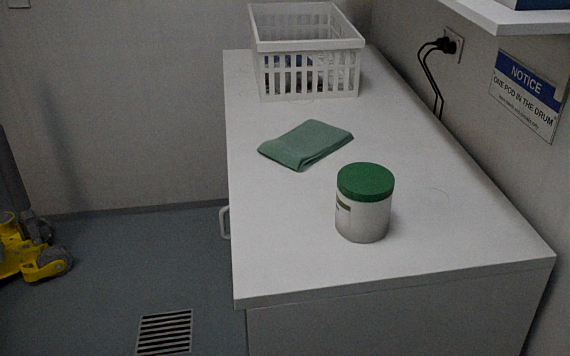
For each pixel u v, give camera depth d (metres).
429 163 1.207
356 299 0.877
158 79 2.043
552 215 0.981
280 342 0.897
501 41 1.116
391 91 1.589
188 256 2.126
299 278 0.858
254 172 1.147
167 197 2.359
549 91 0.955
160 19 1.918
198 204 2.415
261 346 0.891
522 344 1.071
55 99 1.998
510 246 0.949
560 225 0.959
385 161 1.209
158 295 1.930
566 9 0.785
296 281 0.851
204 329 1.797
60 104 2.013
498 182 1.175
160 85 2.058
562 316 0.974
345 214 0.921
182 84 2.076
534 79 1.000
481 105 1.228
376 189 0.892
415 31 1.620
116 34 1.913
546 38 0.958
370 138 1.309
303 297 0.845
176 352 1.723
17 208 1.892
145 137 2.170
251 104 1.469
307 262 0.893
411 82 1.690
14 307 1.856
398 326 0.945
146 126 2.143
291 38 2.069
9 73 1.907
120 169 2.228
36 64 1.911
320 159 1.204
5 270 1.910
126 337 1.756
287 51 1.414
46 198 2.228
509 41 1.085
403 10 1.714
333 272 0.873
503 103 1.121
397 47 1.803
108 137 2.133
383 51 1.969
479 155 1.257
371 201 0.886
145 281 1.992
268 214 1.011
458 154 1.250
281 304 0.846
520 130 1.069
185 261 2.099
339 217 0.942
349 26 1.561
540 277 0.956
